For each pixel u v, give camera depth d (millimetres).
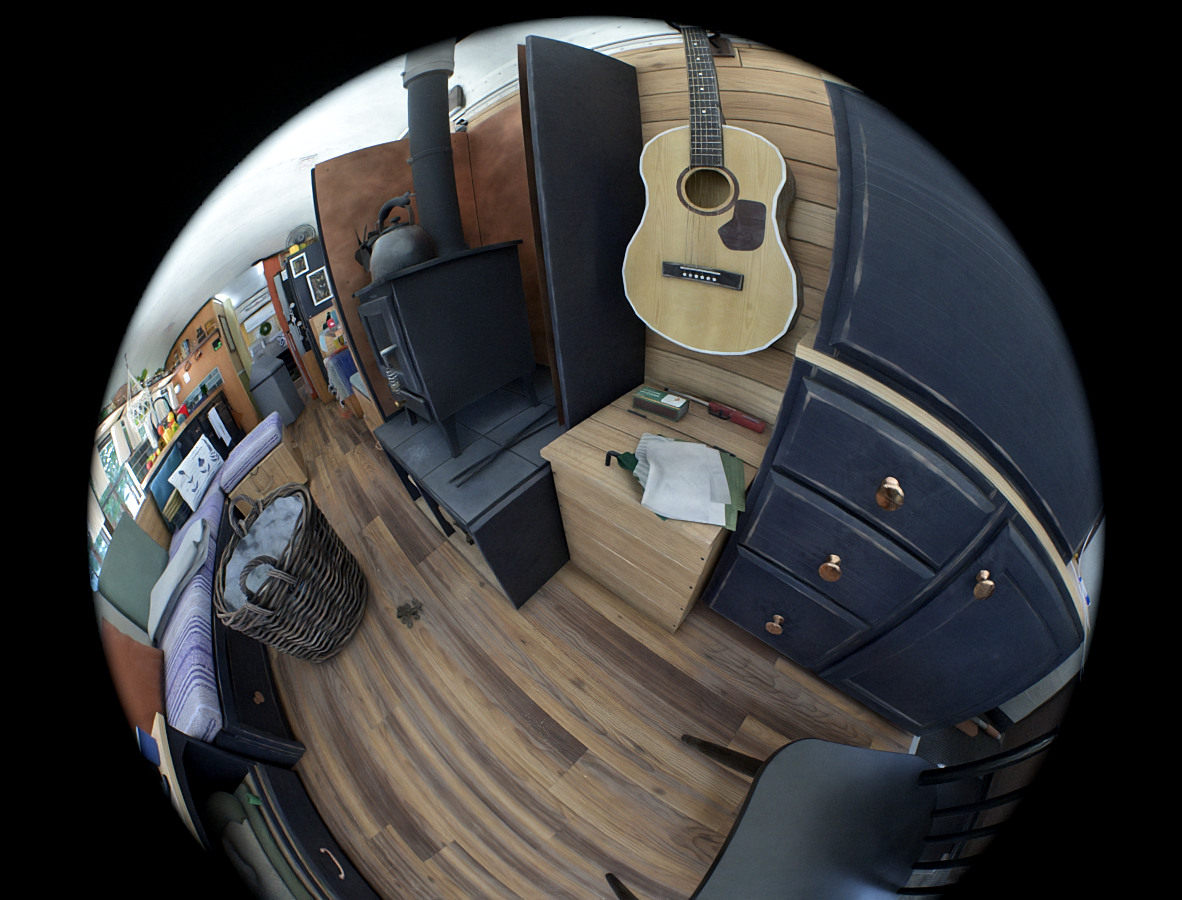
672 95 163
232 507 594
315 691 689
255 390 1647
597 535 752
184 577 402
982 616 216
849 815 188
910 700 411
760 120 145
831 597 467
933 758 386
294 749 496
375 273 370
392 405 858
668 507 507
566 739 665
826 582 457
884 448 270
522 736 670
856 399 279
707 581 816
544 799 564
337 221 348
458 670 781
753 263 336
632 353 715
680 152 241
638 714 698
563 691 745
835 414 298
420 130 189
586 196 354
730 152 201
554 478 714
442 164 301
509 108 263
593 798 565
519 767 617
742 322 419
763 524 492
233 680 423
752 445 619
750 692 701
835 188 192
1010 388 85
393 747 619
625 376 744
